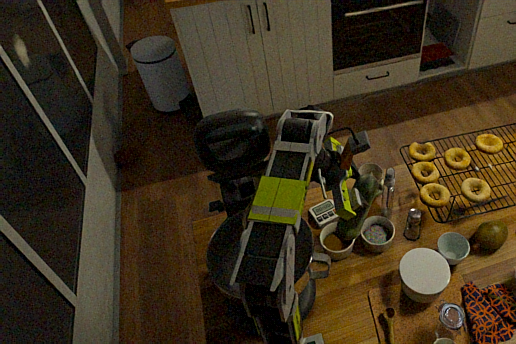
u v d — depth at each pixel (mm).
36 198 2439
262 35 2411
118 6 3875
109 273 2059
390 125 2848
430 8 3338
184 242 2237
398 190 1296
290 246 614
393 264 1126
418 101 3017
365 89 2930
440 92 3086
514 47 3142
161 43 2735
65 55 2220
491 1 2793
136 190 2475
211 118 756
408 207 1253
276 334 811
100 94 2636
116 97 3003
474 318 989
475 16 2865
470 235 1187
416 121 2874
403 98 3041
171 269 2131
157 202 2416
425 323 1016
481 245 1124
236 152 745
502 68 3283
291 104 2802
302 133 726
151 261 2162
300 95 2778
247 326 988
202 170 2579
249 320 992
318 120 794
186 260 2165
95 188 2148
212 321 1025
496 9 2850
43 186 2499
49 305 2008
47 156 2663
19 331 1926
